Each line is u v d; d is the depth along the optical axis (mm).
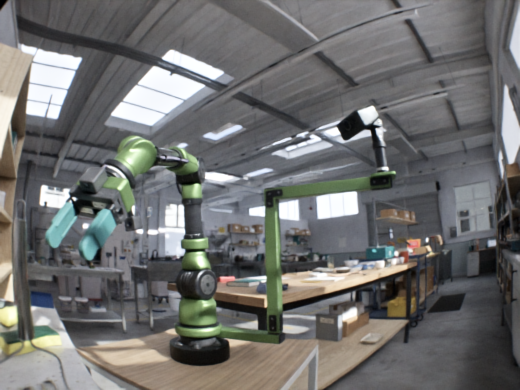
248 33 3335
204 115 5592
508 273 2510
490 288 4089
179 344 697
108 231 354
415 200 8335
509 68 2078
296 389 1394
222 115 5661
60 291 5121
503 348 1618
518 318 1213
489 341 1831
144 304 5628
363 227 9571
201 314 714
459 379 1378
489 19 2127
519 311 1190
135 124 6148
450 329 2629
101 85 3562
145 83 4716
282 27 2213
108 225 353
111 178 392
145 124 6344
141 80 4600
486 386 1209
